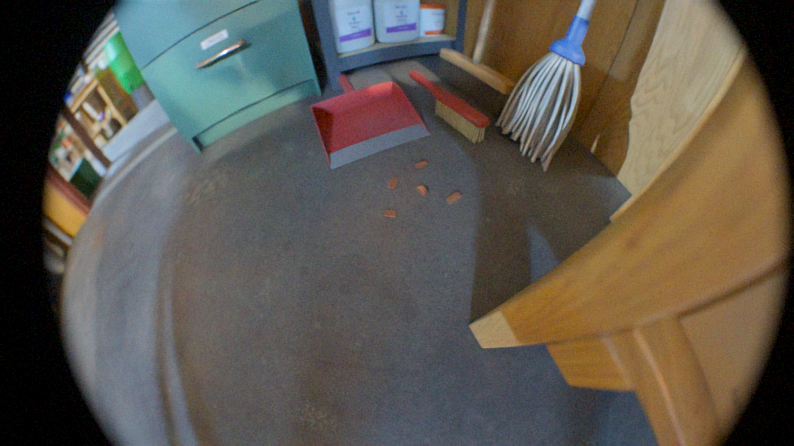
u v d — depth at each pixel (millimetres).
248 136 514
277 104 570
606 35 275
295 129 510
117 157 668
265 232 353
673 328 54
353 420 214
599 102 388
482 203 383
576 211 377
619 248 59
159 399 164
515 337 162
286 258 329
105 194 459
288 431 195
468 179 411
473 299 299
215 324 262
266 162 449
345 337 272
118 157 662
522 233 353
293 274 315
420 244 343
